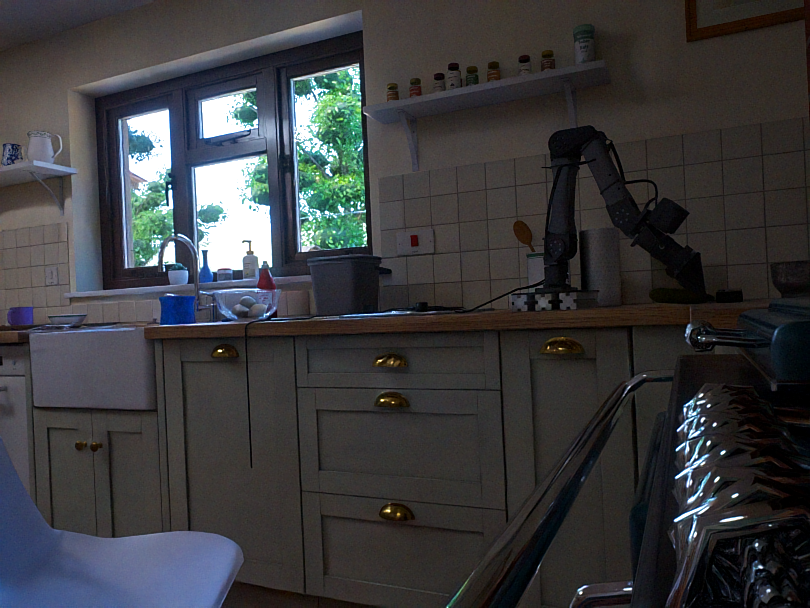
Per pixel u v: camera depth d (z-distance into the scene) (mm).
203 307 2575
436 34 2204
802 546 106
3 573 1166
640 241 1482
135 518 2054
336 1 2368
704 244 1856
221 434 1900
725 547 113
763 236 1792
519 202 2083
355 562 1714
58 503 2208
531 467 1500
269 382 1823
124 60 2827
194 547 1245
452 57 2180
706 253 1854
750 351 571
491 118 2126
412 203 2244
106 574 1208
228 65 2772
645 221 1518
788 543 86
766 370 458
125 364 2025
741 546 88
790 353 409
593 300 1720
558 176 1585
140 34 2784
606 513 1430
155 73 2842
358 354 1699
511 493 1521
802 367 404
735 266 1823
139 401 2005
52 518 2219
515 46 2088
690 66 1870
